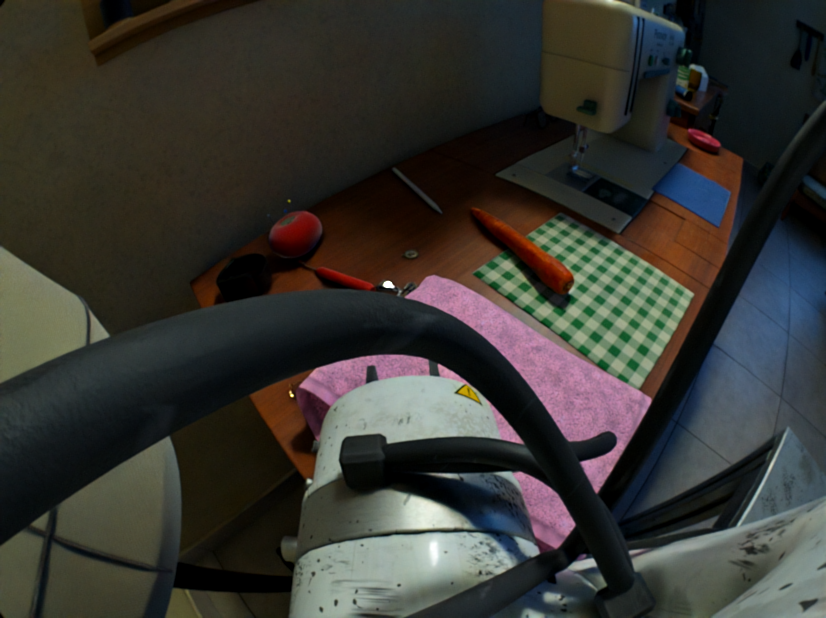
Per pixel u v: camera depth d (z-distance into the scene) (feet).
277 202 1.551
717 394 3.223
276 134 1.351
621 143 1.966
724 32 5.154
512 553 0.240
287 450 0.841
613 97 1.140
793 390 2.970
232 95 1.108
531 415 0.168
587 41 1.043
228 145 1.224
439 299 0.972
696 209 1.445
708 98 2.719
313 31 1.156
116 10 0.486
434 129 1.975
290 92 1.275
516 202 1.494
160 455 0.546
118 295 1.156
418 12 1.401
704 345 0.177
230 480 2.306
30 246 0.739
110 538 0.327
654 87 1.612
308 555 0.249
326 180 1.679
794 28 3.191
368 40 1.350
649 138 1.859
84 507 0.297
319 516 0.277
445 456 0.255
